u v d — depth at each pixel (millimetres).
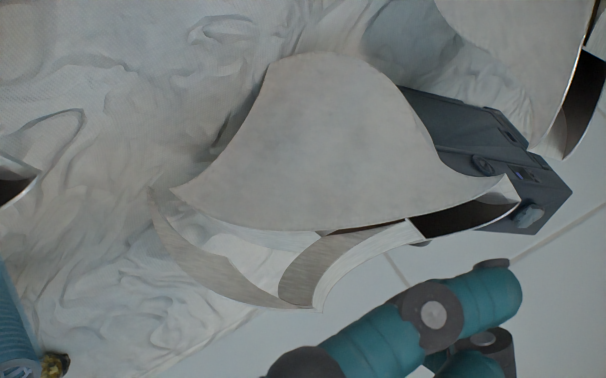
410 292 237
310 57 407
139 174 424
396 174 369
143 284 484
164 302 504
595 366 639
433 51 466
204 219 471
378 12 426
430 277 694
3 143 372
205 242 485
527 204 481
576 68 364
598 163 719
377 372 229
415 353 234
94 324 487
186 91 402
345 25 422
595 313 658
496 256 694
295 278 379
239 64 406
